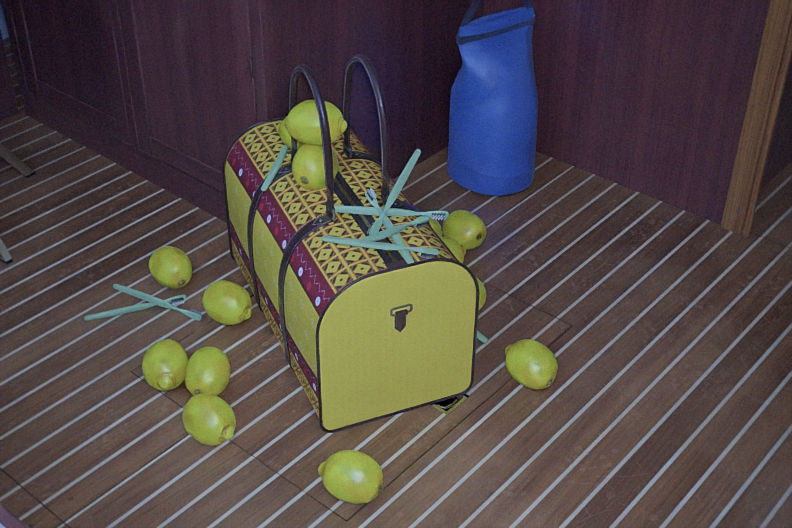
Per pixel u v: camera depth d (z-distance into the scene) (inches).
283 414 69.36
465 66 85.51
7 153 90.01
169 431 68.06
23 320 76.94
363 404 67.68
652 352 74.53
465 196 90.66
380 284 62.84
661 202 90.09
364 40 82.49
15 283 80.47
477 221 82.86
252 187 73.23
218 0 75.49
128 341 75.14
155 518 62.35
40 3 91.41
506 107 86.04
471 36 84.77
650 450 66.98
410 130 91.90
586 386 71.68
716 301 79.22
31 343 74.90
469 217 82.94
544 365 69.76
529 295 79.67
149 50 83.82
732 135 83.10
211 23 77.17
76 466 65.60
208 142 84.09
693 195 87.90
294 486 64.40
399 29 85.31
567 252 84.15
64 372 72.49
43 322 76.77
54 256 83.30
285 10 74.62
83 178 92.61
